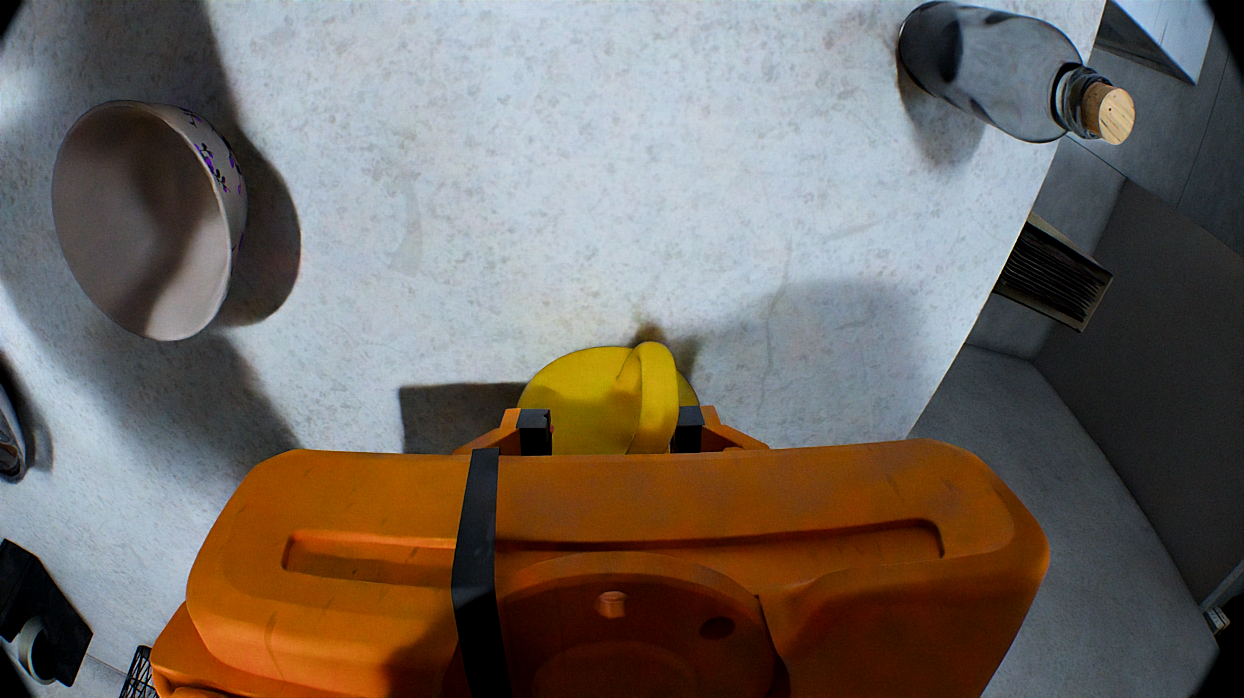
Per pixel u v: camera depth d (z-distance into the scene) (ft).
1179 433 2.919
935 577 0.292
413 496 0.441
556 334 0.837
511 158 0.697
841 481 0.451
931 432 3.275
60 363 0.839
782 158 0.704
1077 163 3.649
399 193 0.714
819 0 0.591
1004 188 0.719
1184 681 1.758
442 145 0.683
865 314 0.833
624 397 0.740
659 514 0.423
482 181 0.712
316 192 0.705
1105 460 3.567
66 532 1.180
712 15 0.606
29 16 0.477
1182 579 2.498
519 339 0.840
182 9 0.541
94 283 0.592
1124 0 0.774
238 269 0.758
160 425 0.927
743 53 0.631
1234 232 3.895
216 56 0.586
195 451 0.963
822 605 0.289
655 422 0.548
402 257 0.763
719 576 0.321
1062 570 2.446
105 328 0.801
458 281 0.787
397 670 0.291
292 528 0.391
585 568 0.306
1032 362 4.720
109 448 0.967
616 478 0.469
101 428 0.935
